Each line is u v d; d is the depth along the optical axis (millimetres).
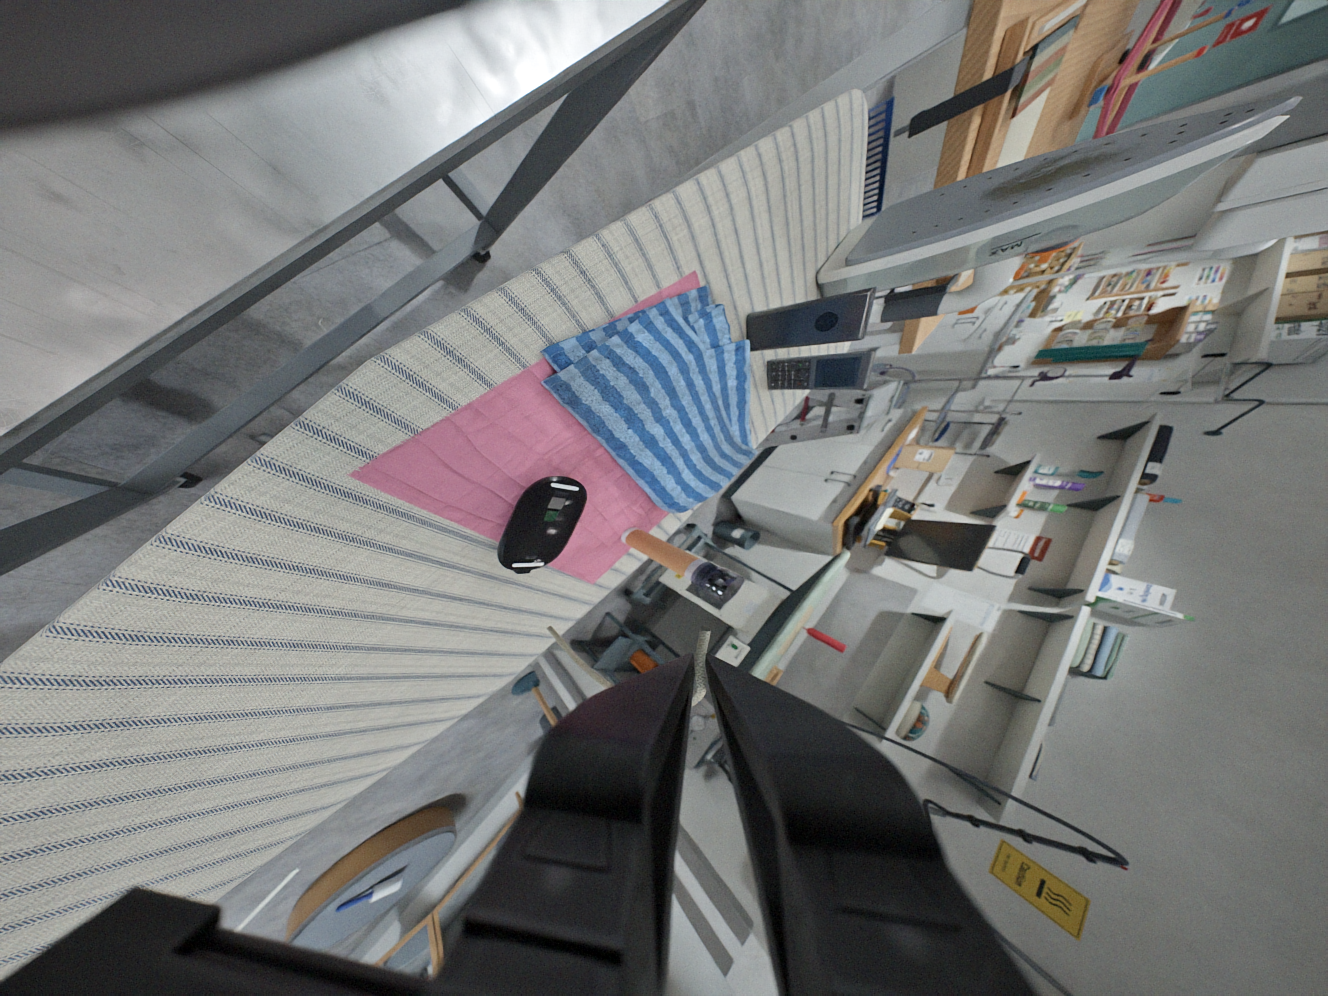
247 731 182
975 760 1243
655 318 229
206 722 167
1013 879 1041
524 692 1624
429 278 604
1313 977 791
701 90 972
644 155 942
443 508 200
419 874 1496
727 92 1028
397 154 174
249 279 161
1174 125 215
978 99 452
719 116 1044
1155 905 925
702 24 898
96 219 130
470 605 246
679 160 1018
